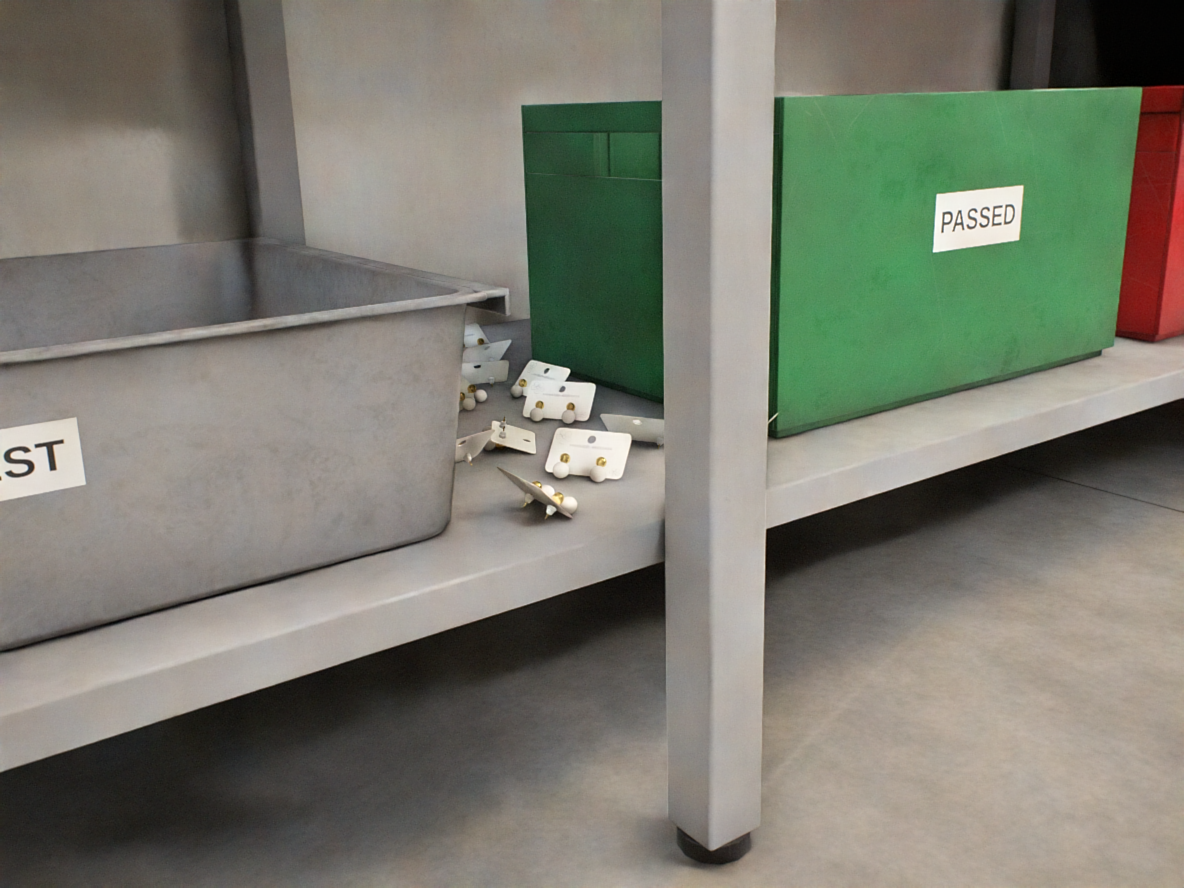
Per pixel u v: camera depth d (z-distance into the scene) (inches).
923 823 26.59
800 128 27.44
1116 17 72.15
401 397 21.76
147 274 31.29
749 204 21.46
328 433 21.08
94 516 18.98
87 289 30.45
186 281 31.92
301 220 41.22
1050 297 35.19
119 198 39.69
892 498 48.23
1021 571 40.50
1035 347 35.31
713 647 23.58
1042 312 35.12
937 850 25.63
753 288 22.00
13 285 29.42
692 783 25.01
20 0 36.69
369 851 26.11
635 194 32.21
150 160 40.02
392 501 22.37
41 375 17.80
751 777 25.21
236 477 20.27
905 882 24.61
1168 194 38.34
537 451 29.22
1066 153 34.04
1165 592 38.52
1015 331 34.50
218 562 20.57
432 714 31.94
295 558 21.48
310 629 19.75
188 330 18.87
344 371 20.88
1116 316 37.67
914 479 29.00
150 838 26.82
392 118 44.96
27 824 27.50
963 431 29.98
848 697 32.26
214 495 20.12
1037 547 42.61
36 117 37.66
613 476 26.73
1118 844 25.70
